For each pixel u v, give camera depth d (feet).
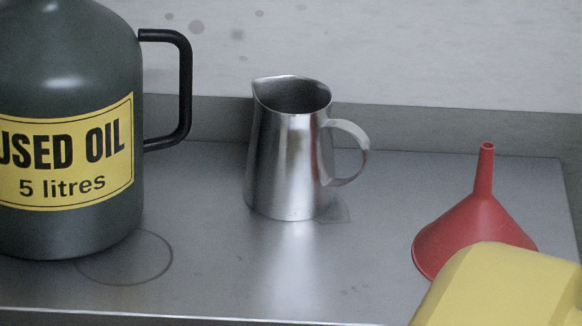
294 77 5.115
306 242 5.013
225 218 5.098
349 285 4.845
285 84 5.123
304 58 5.292
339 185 5.053
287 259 4.937
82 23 4.654
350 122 4.974
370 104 5.374
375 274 4.895
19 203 4.752
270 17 5.216
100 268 4.860
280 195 5.051
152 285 4.804
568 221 5.165
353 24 5.224
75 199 4.759
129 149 4.820
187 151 5.400
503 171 5.384
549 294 2.950
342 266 4.920
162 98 5.375
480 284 2.964
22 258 4.883
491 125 5.406
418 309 2.962
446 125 5.409
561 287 2.972
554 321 2.924
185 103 4.980
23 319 4.709
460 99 5.362
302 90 5.133
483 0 5.170
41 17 4.615
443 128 5.416
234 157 5.383
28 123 4.603
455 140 5.439
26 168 4.684
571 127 5.405
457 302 2.916
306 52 5.280
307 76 5.327
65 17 4.633
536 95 5.348
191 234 5.021
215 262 4.909
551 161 5.446
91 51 4.631
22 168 4.686
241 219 5.097
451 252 4.858
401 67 5.303
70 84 4.579
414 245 4.997
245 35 5.252
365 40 5.253
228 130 5.435
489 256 3.045
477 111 5.379
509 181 5.337
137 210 4.990
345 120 4.981
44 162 4.671
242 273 4.871
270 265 4.909
